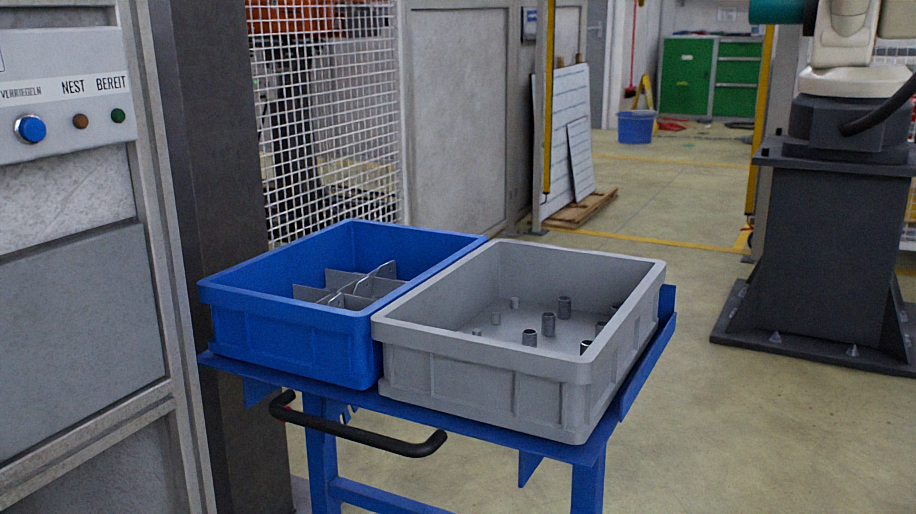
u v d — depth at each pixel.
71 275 0.827
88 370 0.863
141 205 0.904
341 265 1.413
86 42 0.759
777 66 3.518
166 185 0.922
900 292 3.150
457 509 1.971
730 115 8.253
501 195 4.167
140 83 0.869
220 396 1.593
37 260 0.789
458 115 3.575
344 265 1.422
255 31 3.941
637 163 6.202
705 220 4.557
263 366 1.111
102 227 0.980
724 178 5.636
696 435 2.296
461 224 3.766
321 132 6.197
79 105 0.761
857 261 2.726
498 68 3.904
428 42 3.234
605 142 7.158
